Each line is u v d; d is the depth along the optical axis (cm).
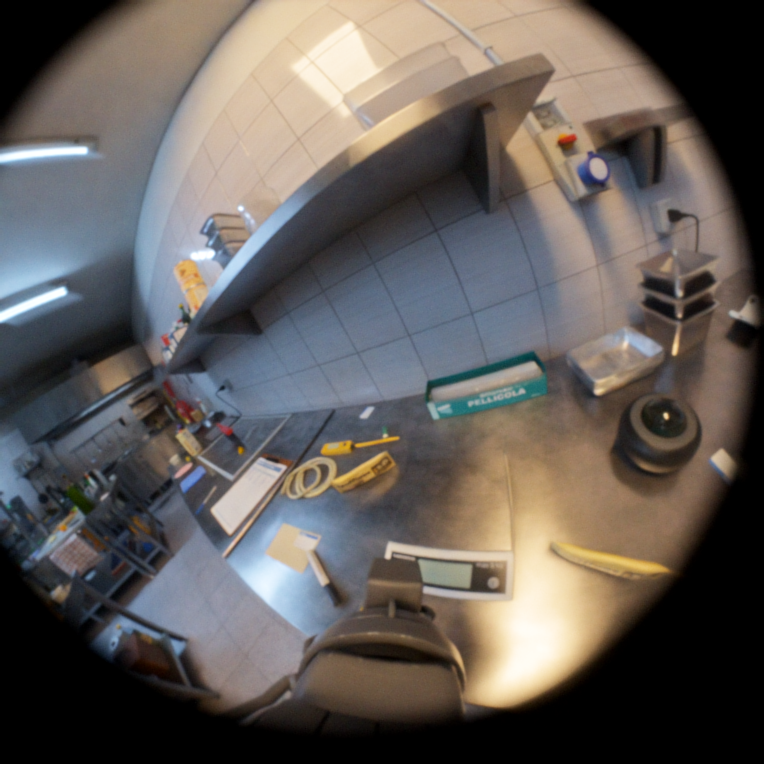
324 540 31.2
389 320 63.1
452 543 18.8
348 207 37.7
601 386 22.8
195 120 55.6
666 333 14.9
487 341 52.7
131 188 82.0
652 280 16.7
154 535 102.9
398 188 38.0
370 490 40.2
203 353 131.6
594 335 36.4
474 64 20.9
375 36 23.5
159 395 314.7
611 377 21.2
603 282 30.8
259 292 70.2
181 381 185.8
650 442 8.8
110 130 37.1
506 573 11.7
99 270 116.5
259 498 50.0
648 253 20.0
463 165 35.0
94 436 181.8
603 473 14.4
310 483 50.2
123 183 73.3
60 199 40.2
